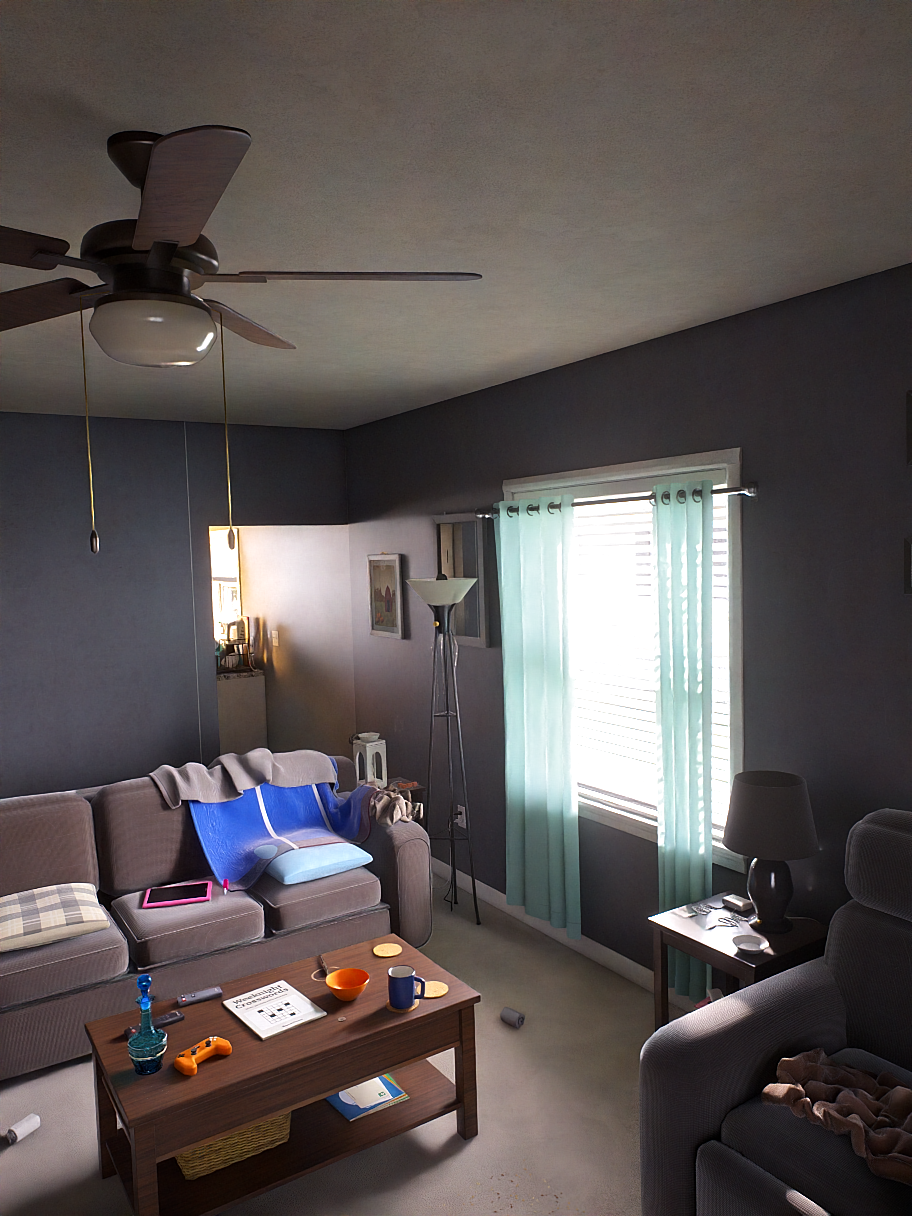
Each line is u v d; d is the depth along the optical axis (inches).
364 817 160.30
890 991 92.21
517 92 61.67
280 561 267.63
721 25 54.41
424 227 86.81
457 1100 110.30
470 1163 105.67
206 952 135.87
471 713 185.30
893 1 52.49
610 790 151.77
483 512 170.68
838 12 53.42
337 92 60.95
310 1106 109.97
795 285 110.29
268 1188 96.37
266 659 282.40
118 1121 115.56
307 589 252.09
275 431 216.34
